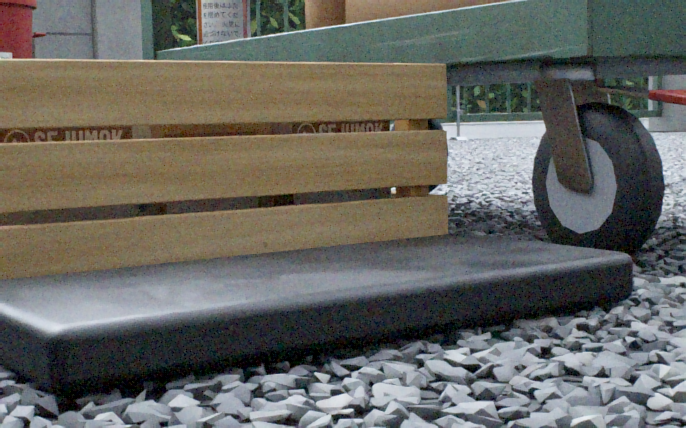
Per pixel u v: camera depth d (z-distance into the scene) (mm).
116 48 3599
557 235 830
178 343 484
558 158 817
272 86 722
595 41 741
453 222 1193
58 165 645
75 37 3552
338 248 700
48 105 640
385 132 777
